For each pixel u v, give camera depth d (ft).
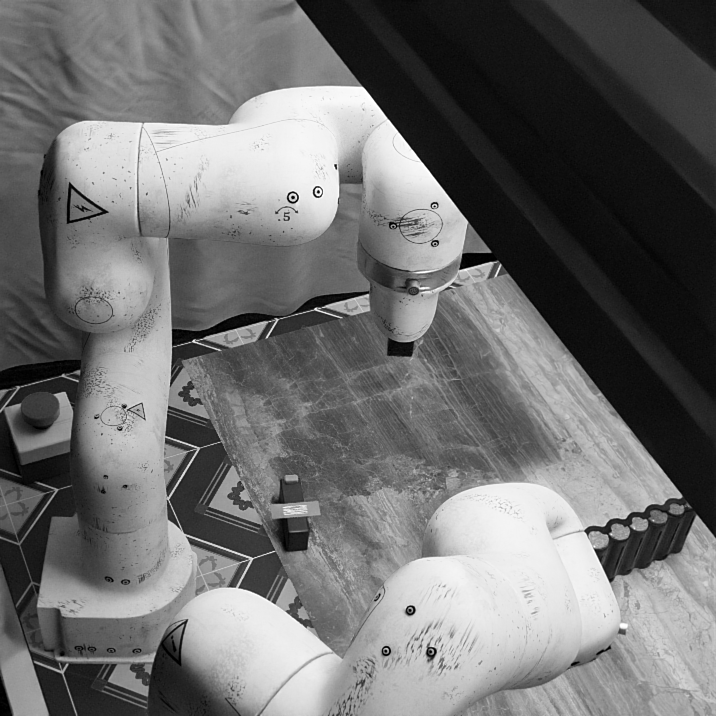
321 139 2.895
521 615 2.244
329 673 2.230
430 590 2.135
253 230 2.844
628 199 0.358
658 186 0.344
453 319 5.192
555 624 2.412
